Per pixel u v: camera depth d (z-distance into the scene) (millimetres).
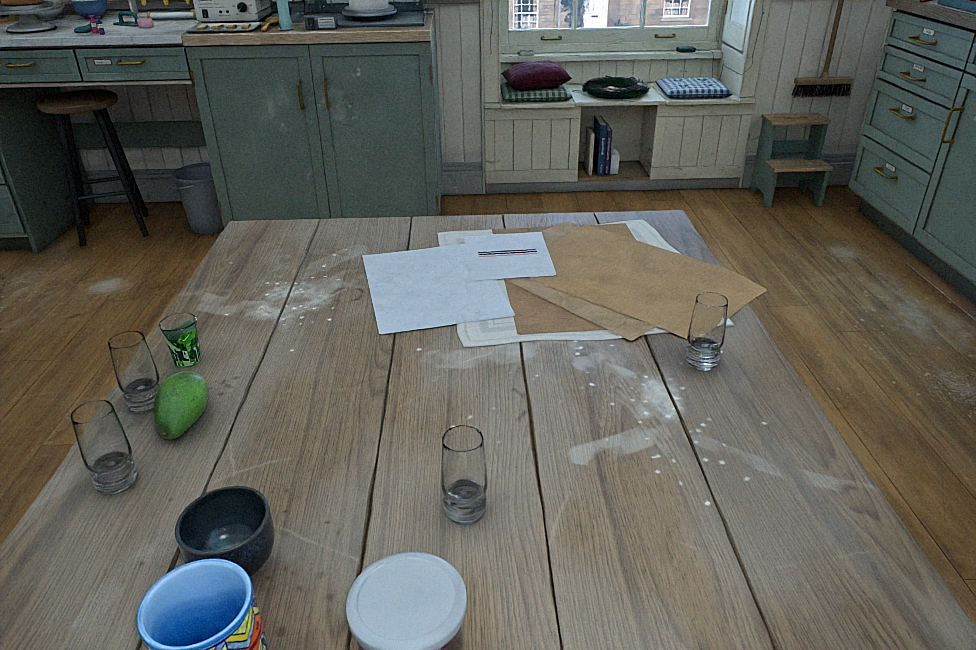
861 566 681
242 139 2966
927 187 2867
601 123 3670
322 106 2902
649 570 681
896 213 3074
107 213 3613
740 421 869
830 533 716
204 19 2954
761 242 3208
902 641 613
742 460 809
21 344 2561
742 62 3488
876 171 3146
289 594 663
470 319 1078
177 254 3187
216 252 1302
